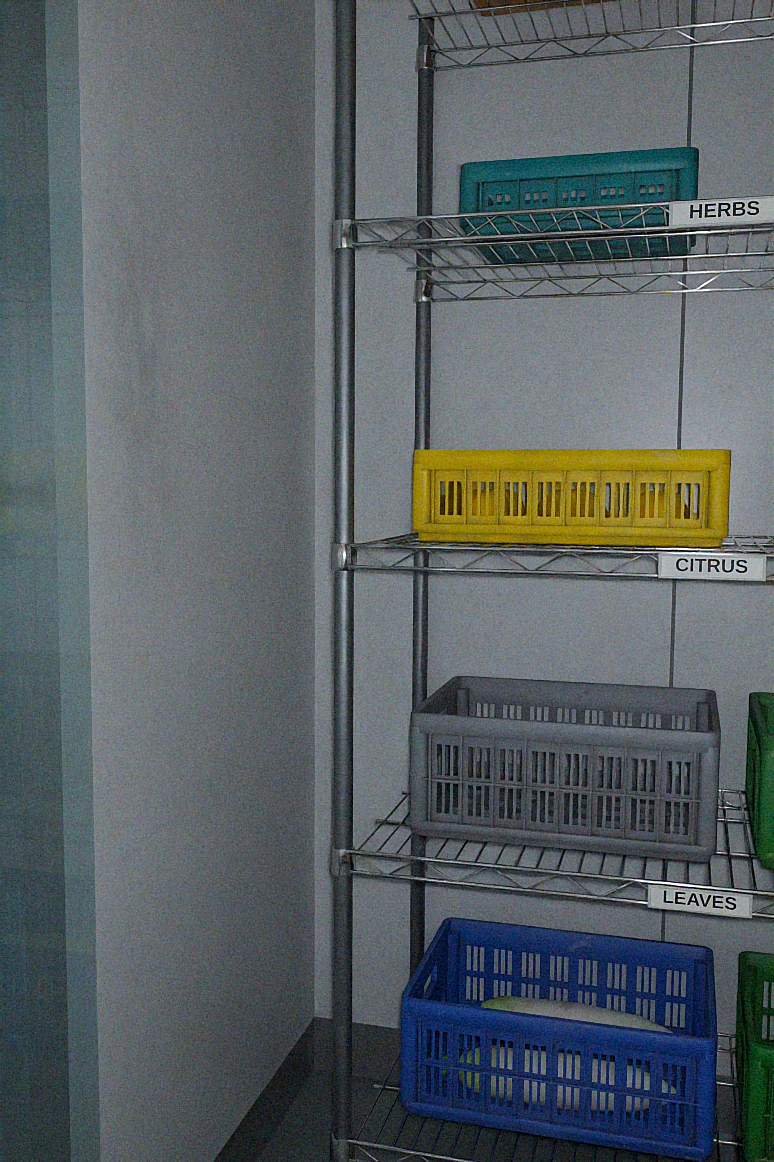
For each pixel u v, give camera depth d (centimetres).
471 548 134.8
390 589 185.6
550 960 184.1
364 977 193.4
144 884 132.0
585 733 140.3
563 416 175.2
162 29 129.4
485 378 178.0
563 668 179.0
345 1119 146.6
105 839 122.6
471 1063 149.4
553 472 139.0
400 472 183.2
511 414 177.4
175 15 132.4
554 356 174.7
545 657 179.6
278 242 167.5
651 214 136.5
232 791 157.1
